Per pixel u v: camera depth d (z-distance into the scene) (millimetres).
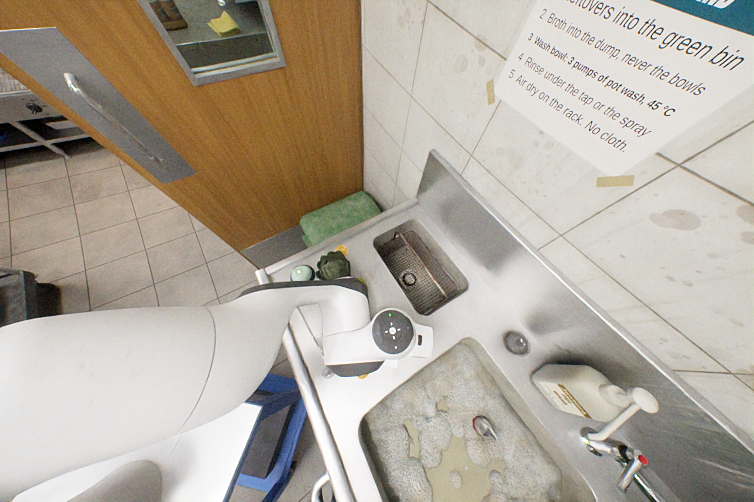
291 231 1513
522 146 531
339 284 435
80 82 642
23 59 587
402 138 907
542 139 493
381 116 971
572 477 656
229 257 1760
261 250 1497
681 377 502
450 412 725
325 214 1207
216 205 1079
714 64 317
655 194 402
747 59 302
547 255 601
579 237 520
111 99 685
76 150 2123
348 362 396
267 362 260
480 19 504
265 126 929
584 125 430
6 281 1460
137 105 717
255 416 610
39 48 585
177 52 677
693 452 535
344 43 873
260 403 644
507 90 508
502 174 602
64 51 601
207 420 226
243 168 1010
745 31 297
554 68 432
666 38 335
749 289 378
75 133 1997
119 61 646
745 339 407
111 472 561
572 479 659
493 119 561
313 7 759
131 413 178
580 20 387
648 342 515
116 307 1580
